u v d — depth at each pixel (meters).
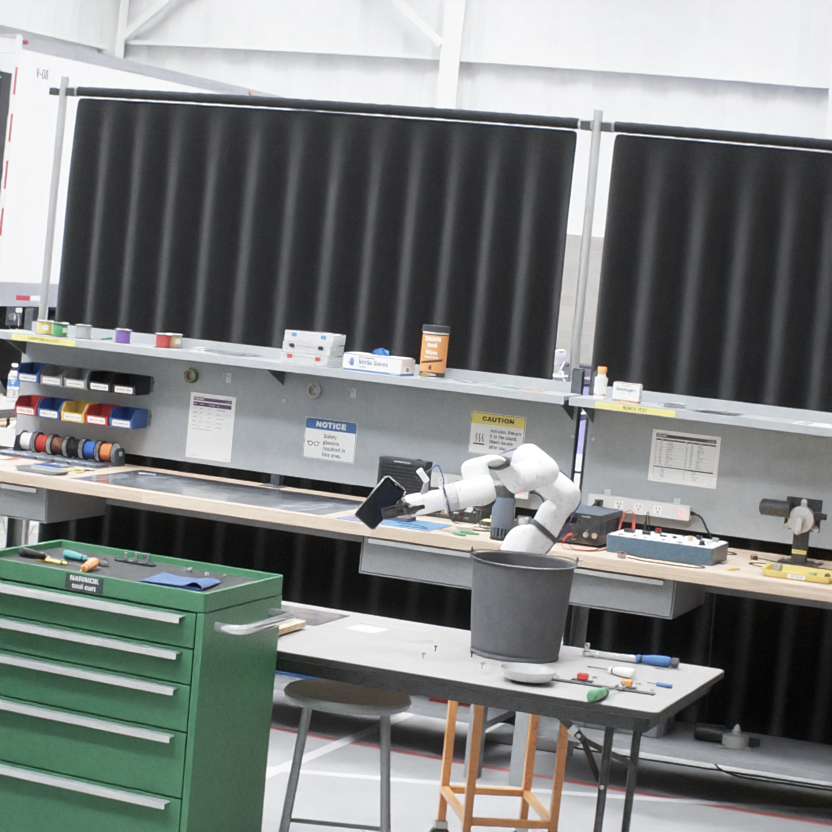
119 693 5.444
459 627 8.615
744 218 8.145
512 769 7.702
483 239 8.547
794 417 7.932
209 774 5.477
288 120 8.825
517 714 7.687
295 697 5.939
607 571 7.545
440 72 39.176
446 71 39.133
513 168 8.481
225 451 8.771
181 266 9.014
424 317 8.653
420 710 7.949
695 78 37.881
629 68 38.108
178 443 8.850
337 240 8.727
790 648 8.129
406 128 8.639
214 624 5.403
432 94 39.669
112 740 5.458
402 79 39.882
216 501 8.012
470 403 8.387
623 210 8.311
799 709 8.157
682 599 7.577
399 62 39.876
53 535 9.294
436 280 8.643
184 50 41.491
